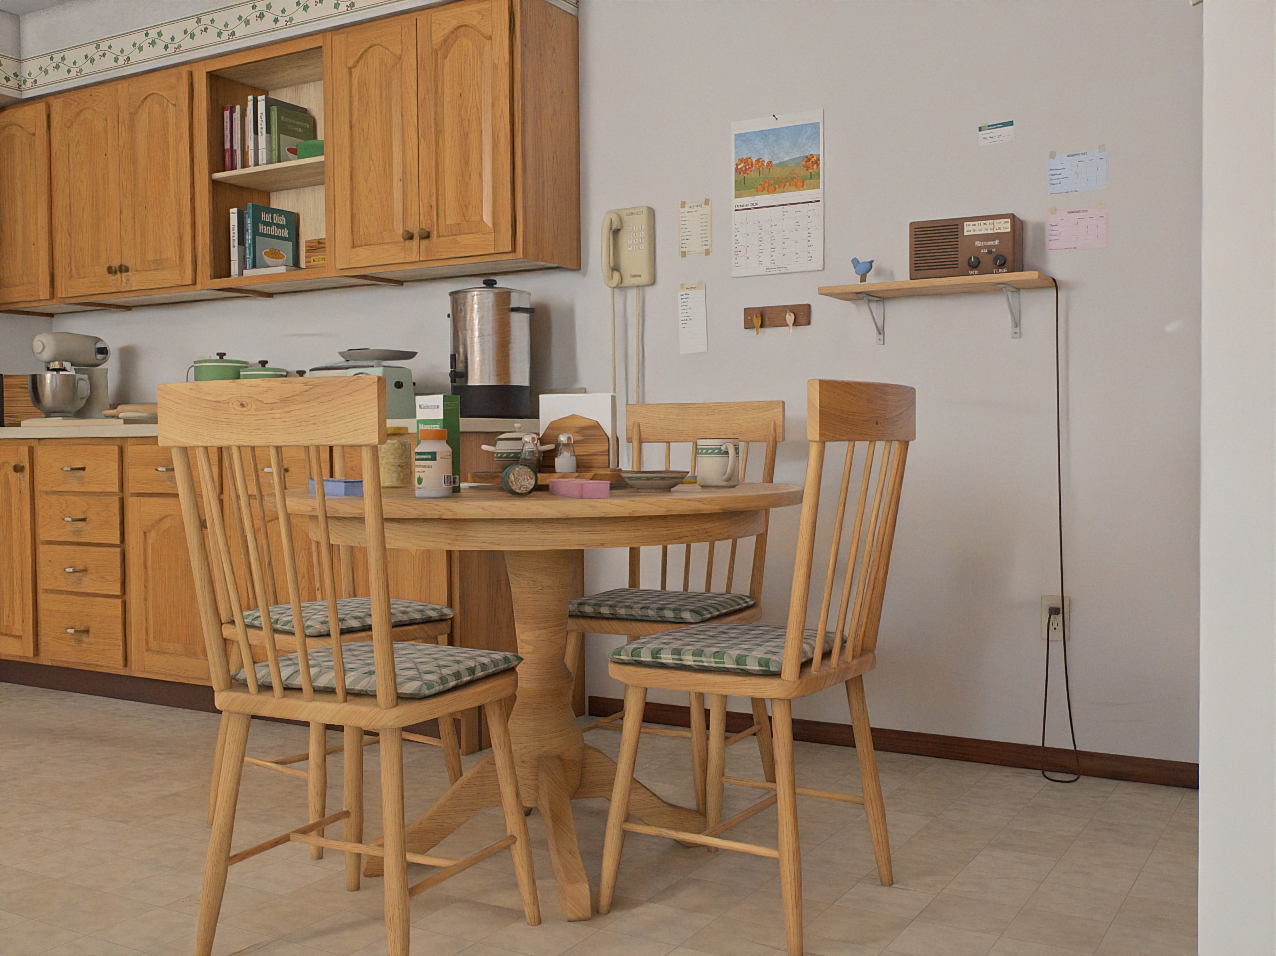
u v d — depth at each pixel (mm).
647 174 3754
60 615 4214
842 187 3447
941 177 3309
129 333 4950
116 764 3358
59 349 4532
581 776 2564
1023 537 3231
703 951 2095
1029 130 3192
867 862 2530
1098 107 3106
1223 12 996
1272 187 982
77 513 4152
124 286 4460
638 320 3752
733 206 3607
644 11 3741
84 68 4517
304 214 4450
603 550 3874
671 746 3506
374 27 3842
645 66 3745
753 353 3598
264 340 4578
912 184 3348
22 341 5076
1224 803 1014
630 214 3735
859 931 2175
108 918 2263
